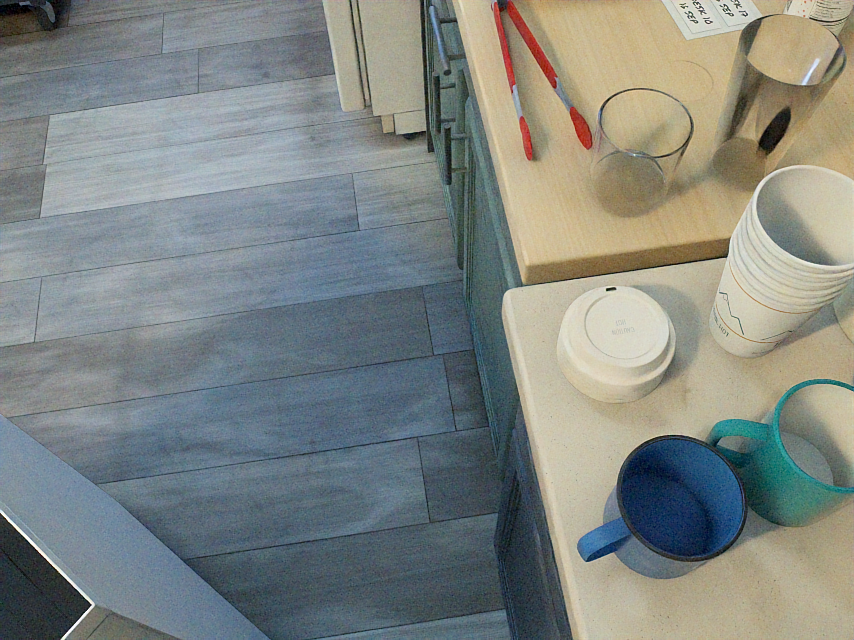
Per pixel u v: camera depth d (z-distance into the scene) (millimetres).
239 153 1995
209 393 1664
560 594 712
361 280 1790
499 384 1287
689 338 665
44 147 2035
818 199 566
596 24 867
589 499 600
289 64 2150
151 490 1562
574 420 632
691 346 661
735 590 562
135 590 616
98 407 1657
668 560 513
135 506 1547
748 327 605
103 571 572
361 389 1655
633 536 519
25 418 1651
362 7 1616
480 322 1438
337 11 1618
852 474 561
